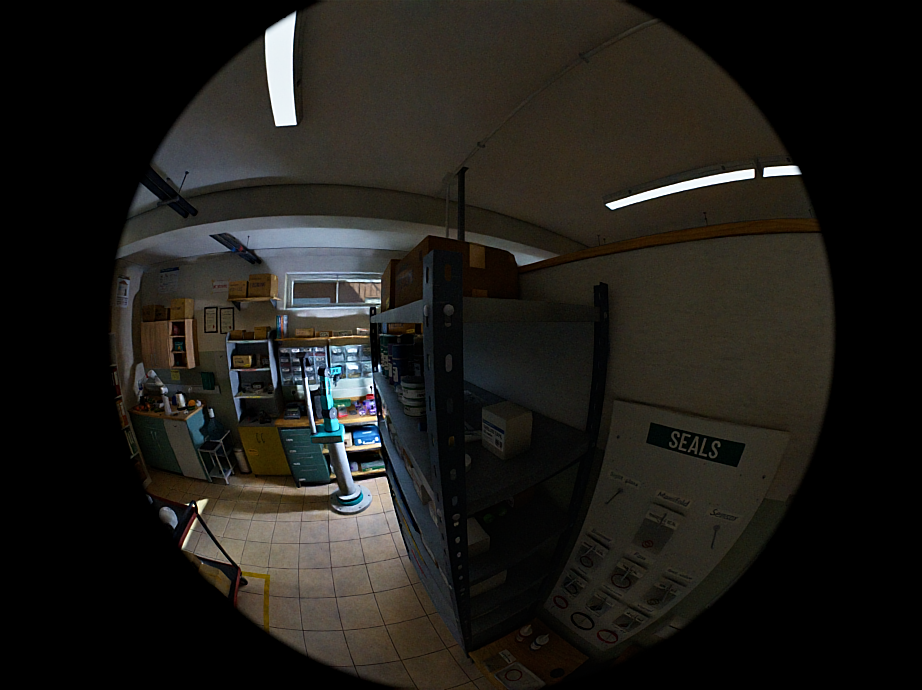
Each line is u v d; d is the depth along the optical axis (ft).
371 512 5.471
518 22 0.754
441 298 0.778
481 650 0.943
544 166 3.604
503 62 1.376
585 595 1.053
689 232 0.836
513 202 5.251
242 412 5.618
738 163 1.317
